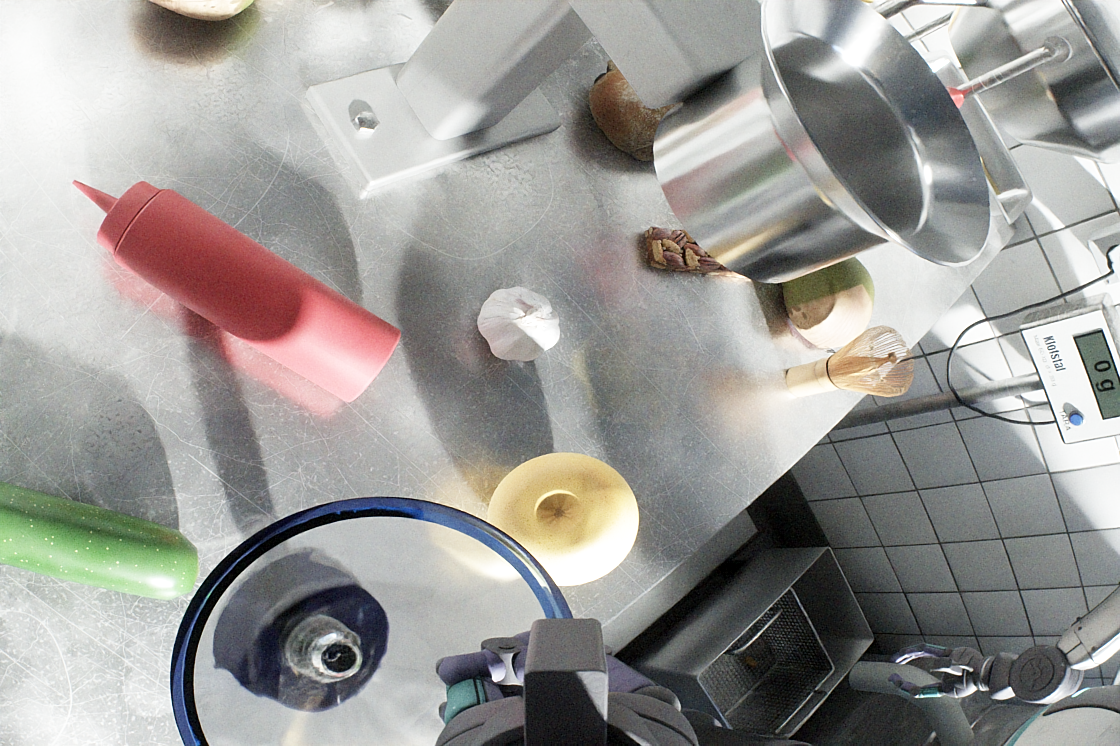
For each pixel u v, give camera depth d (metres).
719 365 0.576
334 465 0.419
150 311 0.388
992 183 0.880
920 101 0.321
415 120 0.481
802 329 0.617
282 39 0.463
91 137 0.388
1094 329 0.863
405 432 0.444
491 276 0.497
